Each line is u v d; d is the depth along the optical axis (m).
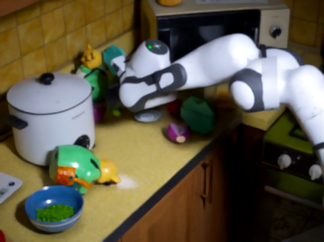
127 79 1.560
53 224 1.358
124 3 2.245
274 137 1.851
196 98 1.760
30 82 1.664
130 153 1.719
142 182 1.594
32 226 1.437
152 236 1.702
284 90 1.252
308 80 1.220
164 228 1.756
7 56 1.796
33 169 1.653
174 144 1.758
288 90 1.244
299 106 1.232
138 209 1.495
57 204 1.476
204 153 1.749
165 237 1.781
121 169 1.649
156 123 1.866
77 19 2.035
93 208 1.499
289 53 1.339
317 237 1.587
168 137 1.792
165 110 1.937
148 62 1.605
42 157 1.625
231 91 1.290
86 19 2.078
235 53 1.328
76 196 1.466
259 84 1.245
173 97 1.624
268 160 1.882
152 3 2.035
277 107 1.264
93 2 2.083
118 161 1.684
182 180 1.766
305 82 1.220
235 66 1.340
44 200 1.478
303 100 1.222
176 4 1.996
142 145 1.755
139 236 1.645
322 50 2.315
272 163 1.878
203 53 1.397
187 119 1.818
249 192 2.075
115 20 2.228
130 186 1.578
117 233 1.437
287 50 1.347
